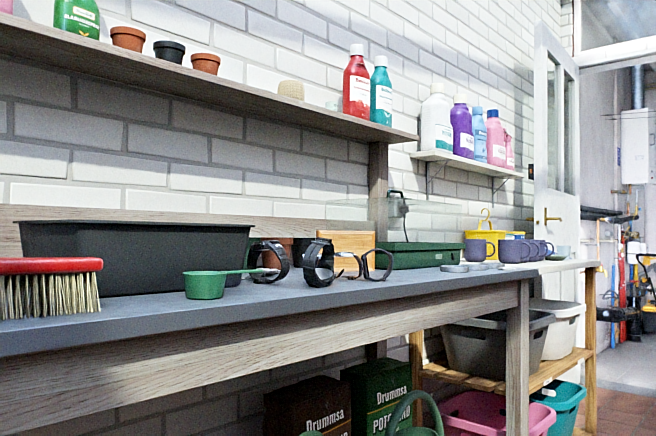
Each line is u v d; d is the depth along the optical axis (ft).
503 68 8.927
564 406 6.817
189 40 4.120
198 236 2.555
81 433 3.433
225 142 4.369
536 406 6.784
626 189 16.246
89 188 3.498
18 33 2.774
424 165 6.860
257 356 2.327
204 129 4.205
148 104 3.828
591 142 13.485
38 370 1.636
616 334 14.911
